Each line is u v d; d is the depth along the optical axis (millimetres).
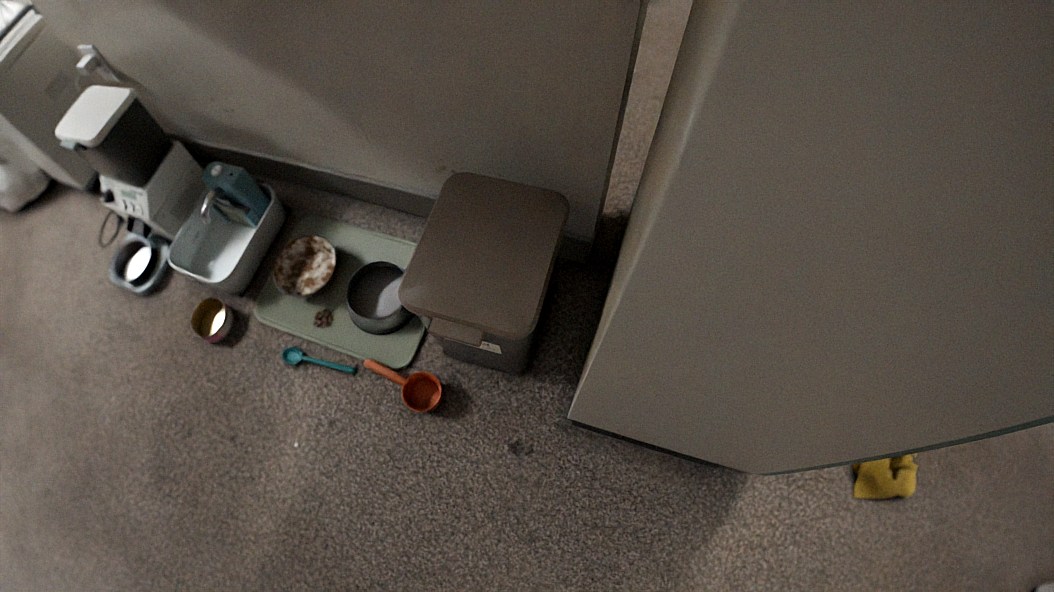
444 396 826
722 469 773
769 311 254
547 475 776
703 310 281
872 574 689
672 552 725
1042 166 102
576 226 825
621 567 718
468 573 718
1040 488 713
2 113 670
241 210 870
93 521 722
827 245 186
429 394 824
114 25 625
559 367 843
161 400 819
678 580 707
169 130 959
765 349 299
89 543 704
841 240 179
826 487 753
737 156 163
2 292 918
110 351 856
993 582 653
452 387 831
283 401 821
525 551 731
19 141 793
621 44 461
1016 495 714
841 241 180
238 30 591
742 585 699
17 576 658
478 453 790
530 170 722
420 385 830
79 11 597
